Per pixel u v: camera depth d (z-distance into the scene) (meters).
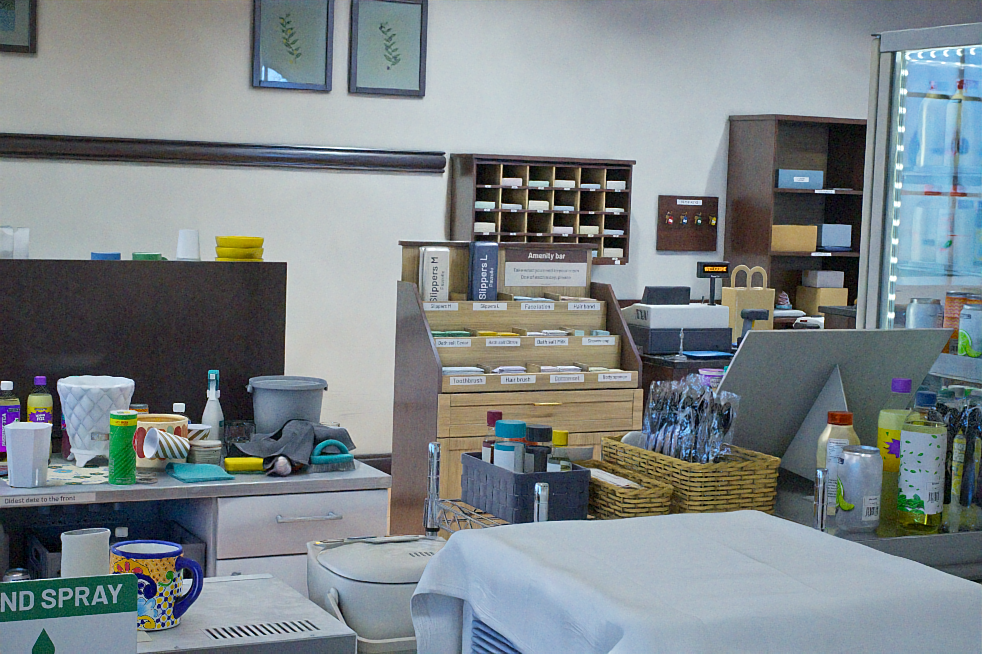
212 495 4.195
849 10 9.654
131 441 4.123
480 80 8.689
